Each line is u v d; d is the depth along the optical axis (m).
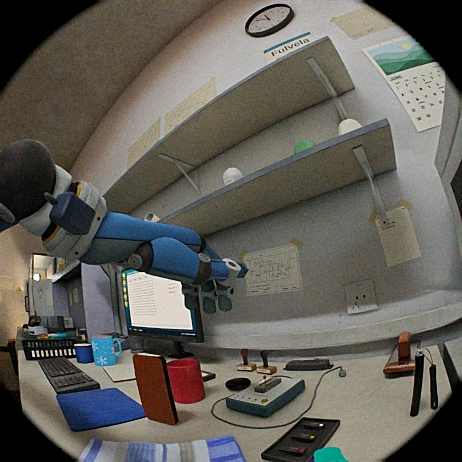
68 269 1.603
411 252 0.510
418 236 0.500
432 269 0.464
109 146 1.986
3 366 1.951
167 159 0.972
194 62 1.265
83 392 0.453
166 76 1.477
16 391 1.346
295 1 0.790
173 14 1.319
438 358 0.330
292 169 0.530
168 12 1.285
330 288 0.655
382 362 0.459
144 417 0.367
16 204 0.147
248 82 0.617
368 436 0.202
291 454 0.211
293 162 0.498
